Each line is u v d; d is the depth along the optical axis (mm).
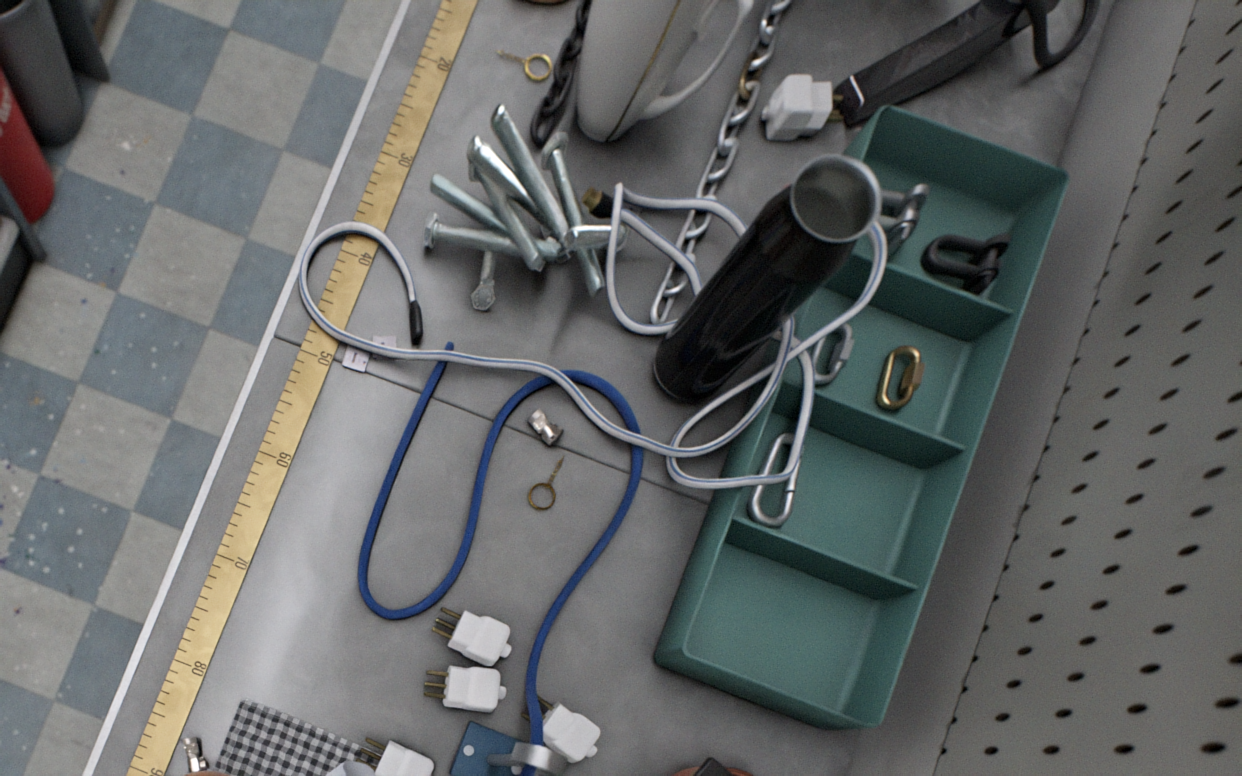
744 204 385
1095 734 254
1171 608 245
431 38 388
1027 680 289
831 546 369
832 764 367
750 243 283
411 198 384
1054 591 292
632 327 375
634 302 382
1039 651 289
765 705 362
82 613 1229
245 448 376
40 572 1233
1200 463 254
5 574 1232
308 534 373
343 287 380
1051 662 282
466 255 383
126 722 367
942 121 388
